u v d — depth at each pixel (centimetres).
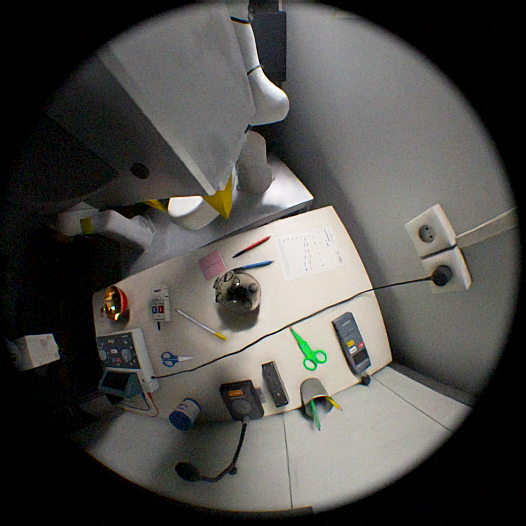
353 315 35.3
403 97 9.4
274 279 40.8
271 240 44.2
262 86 20.7
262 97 22.9
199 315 39.8
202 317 39.5
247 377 33.4
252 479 8.8
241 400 28.4
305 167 61.0
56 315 75.0
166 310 39.0
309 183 64.4
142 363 32.0
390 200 26.5
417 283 24.0
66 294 91.2
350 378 29.7
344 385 29.3
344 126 28.1
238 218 55.5
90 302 125.2
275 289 40.0
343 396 27.4
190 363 35.6
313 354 33.0
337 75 17.5
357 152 29.5
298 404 29.2
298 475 8.3
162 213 61.2
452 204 11.5
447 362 12.4
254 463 13.1
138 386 27.7
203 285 42.3
